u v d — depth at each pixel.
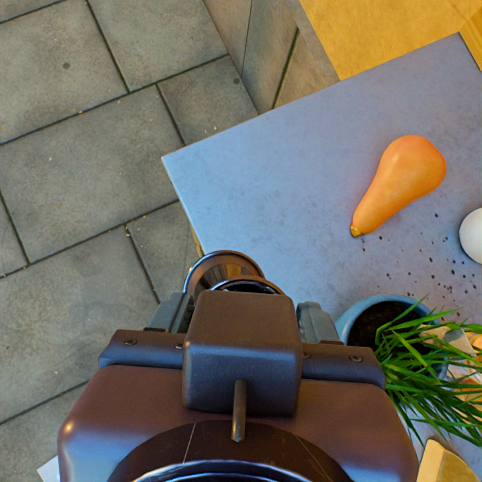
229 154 0.466
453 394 0.270
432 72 0.499
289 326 0.115
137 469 0.091
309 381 0.126
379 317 0.373
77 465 0.103
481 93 0.499
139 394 0.115
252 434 0.093
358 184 0.472
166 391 0.117
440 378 0.357
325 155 0.474
